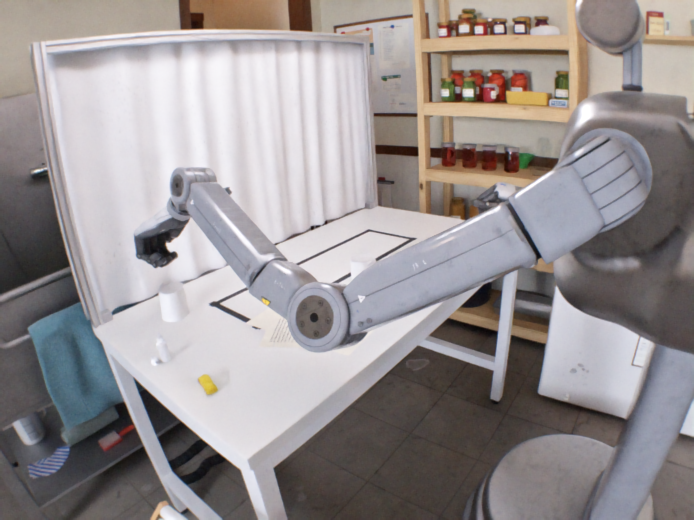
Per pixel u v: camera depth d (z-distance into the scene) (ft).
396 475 4.939
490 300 8.113
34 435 4.540
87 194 3.318
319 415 2.515
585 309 2.384
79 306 3.667
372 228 5.451
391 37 7.997
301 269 2.530
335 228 5.539
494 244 1.887
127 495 4.583
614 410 5.189
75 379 3.638
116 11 5.342
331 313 2.169
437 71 7.740
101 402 3.897
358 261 3.806
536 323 7.203
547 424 5.446
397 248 4.758
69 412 3.612
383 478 4.910
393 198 9.361
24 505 3.540
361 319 2.131
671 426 2.214
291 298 2.297
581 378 5.388
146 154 3.698
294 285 2.336
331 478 4.955
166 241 3.530
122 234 3.648
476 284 1.993
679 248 1.835
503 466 3.845
